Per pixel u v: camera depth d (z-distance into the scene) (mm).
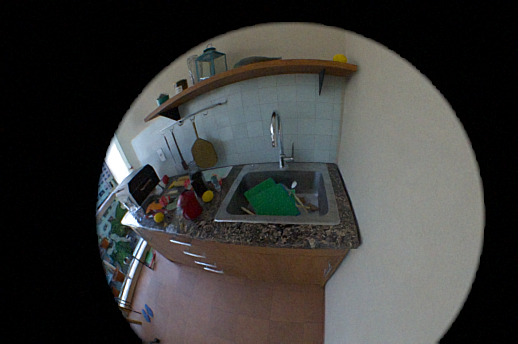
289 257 644
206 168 902
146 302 849
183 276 1200
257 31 216
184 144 725
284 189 745
